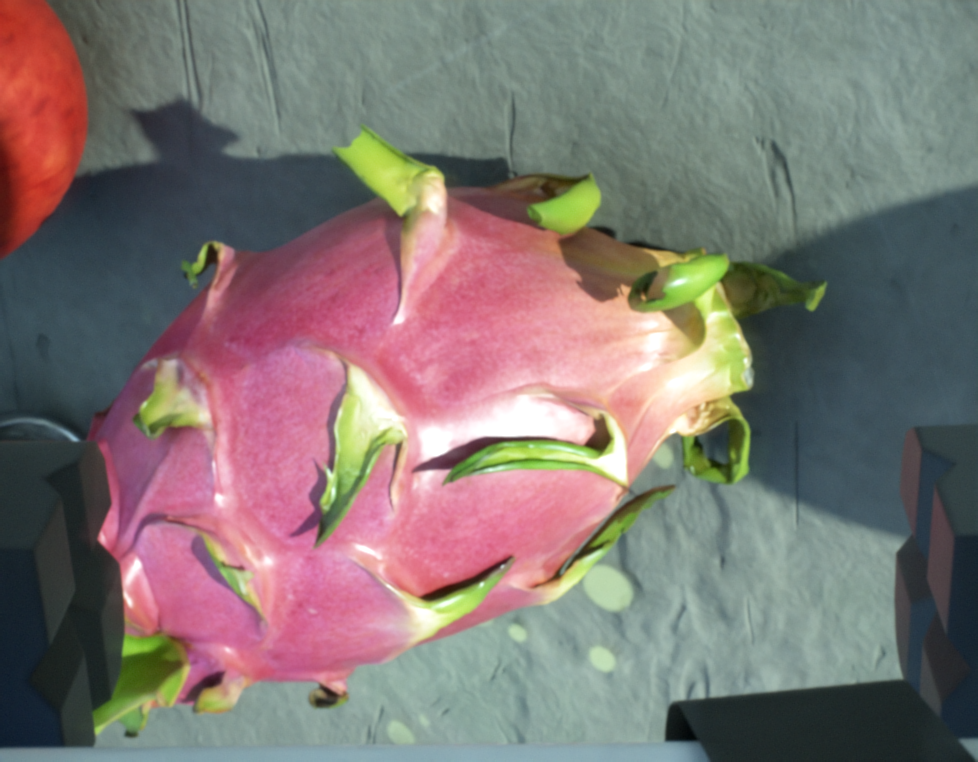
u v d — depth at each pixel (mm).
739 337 310
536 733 411
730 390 316
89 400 425
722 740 76
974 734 115
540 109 334
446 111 344
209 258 322
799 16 304
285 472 293
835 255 322
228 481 294
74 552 123
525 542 304
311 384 293
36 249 409
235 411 296
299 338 296
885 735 75
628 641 385
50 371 426
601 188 336
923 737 75
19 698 116
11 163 345
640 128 327
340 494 289
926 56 297
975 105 298
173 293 397
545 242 309
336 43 347
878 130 307
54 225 403
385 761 77
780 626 366
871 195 313
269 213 374
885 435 334
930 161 306
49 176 355
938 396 326
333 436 291
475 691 413
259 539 294
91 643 126
